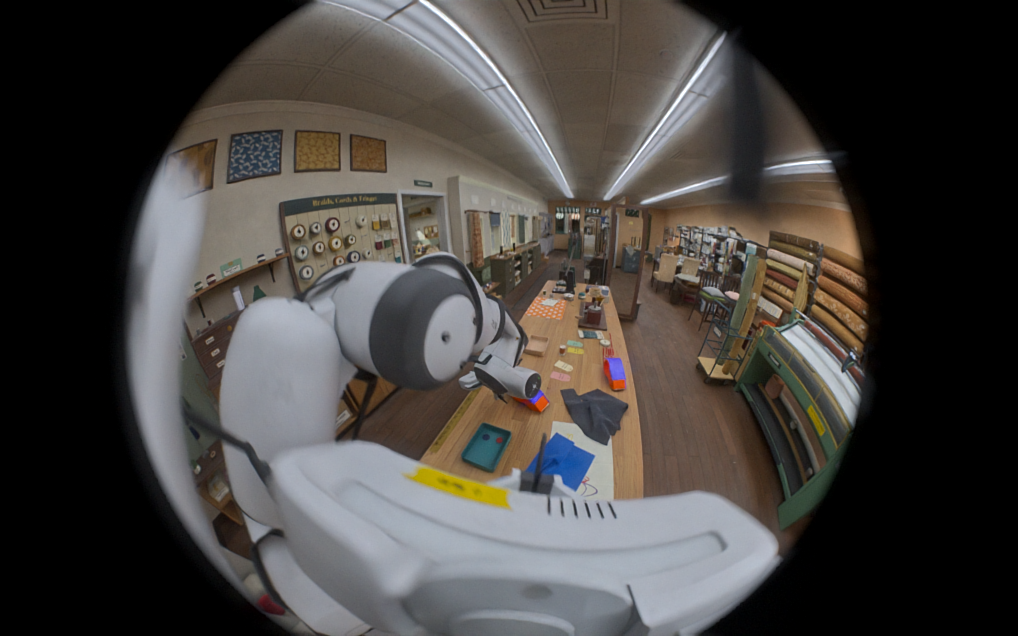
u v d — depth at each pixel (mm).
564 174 4836
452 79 1037
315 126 900
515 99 1368
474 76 970
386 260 2091
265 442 68
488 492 74
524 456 570
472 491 73
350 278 152
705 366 1746
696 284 3387
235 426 56
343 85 694
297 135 794
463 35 486
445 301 141
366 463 73
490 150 3106
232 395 60
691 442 1158
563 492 92
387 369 132
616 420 623
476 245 3309
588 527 50
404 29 326
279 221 990
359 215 1632
